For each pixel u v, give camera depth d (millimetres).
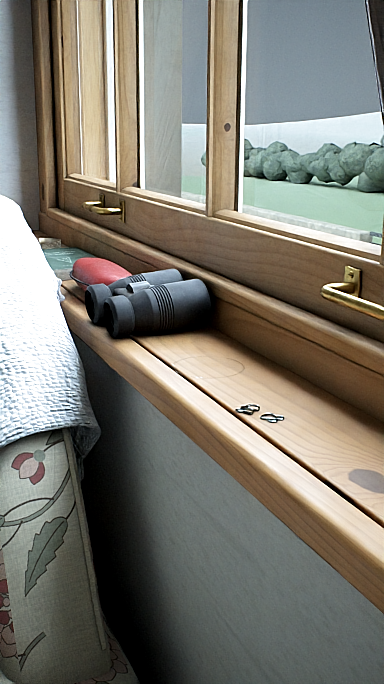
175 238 942
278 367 694
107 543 967
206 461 651
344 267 625
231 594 633
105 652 742
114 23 1063
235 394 625
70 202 1361
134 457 830
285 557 541
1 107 1446
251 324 746
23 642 722
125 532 890
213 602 670
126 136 1104
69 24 1316
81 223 1232
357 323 617
